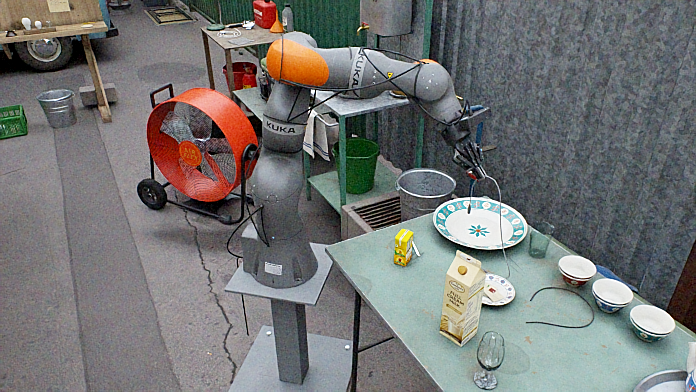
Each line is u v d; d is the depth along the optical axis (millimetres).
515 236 1777
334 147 3158
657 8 1813
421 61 1402
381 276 1654
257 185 1660
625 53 1940
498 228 1862
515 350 1393
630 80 1969
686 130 1830
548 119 2344
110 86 4843
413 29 2802
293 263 1825
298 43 1453
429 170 2620
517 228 1817
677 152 1878
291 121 1570
